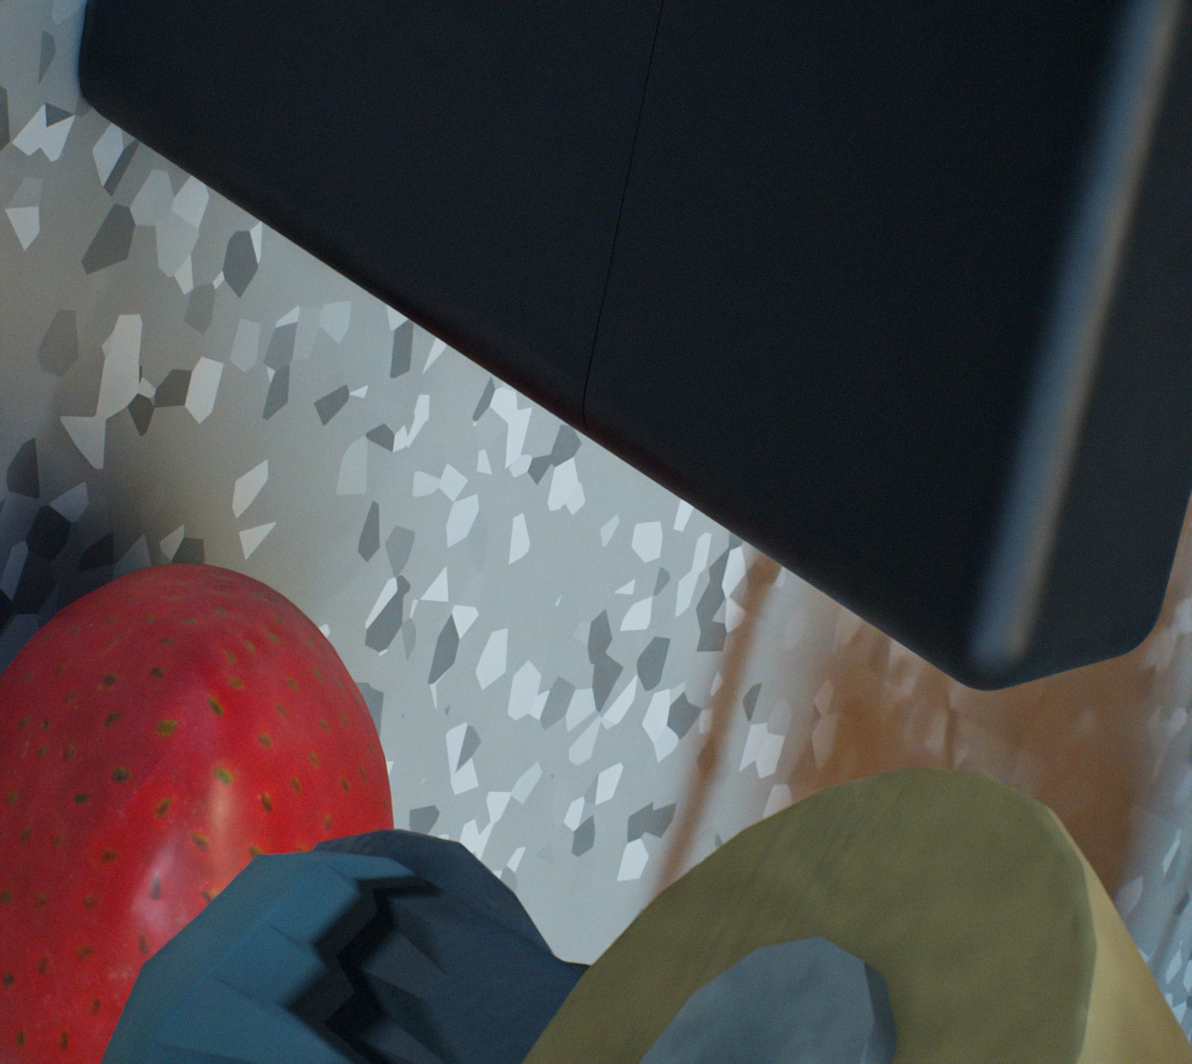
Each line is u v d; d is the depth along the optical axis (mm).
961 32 132
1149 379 135
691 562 216
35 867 157
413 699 200
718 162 140
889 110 135
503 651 205
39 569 175
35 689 161
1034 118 130
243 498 184
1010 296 132
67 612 167
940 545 135
